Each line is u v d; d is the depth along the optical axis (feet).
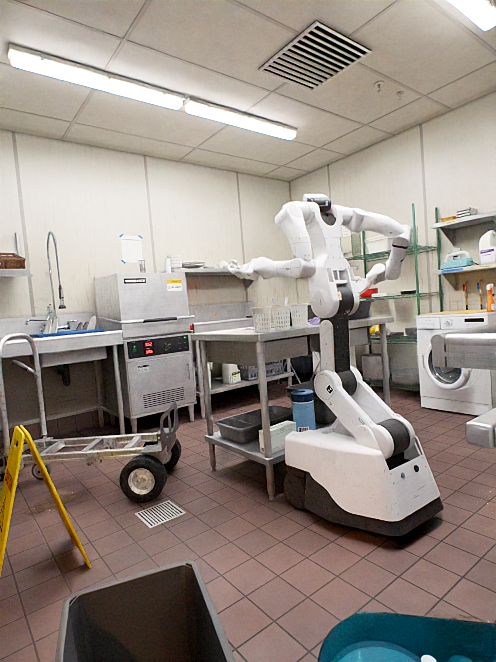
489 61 9.935
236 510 6.773
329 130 13.175
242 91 10.398
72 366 12.510
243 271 7.044
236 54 8.874
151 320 11.356
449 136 12.541
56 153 12.250
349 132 13.454
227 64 9.208
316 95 10.895
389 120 12.790
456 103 12.003
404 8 7.873
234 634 4.185
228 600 4.684
